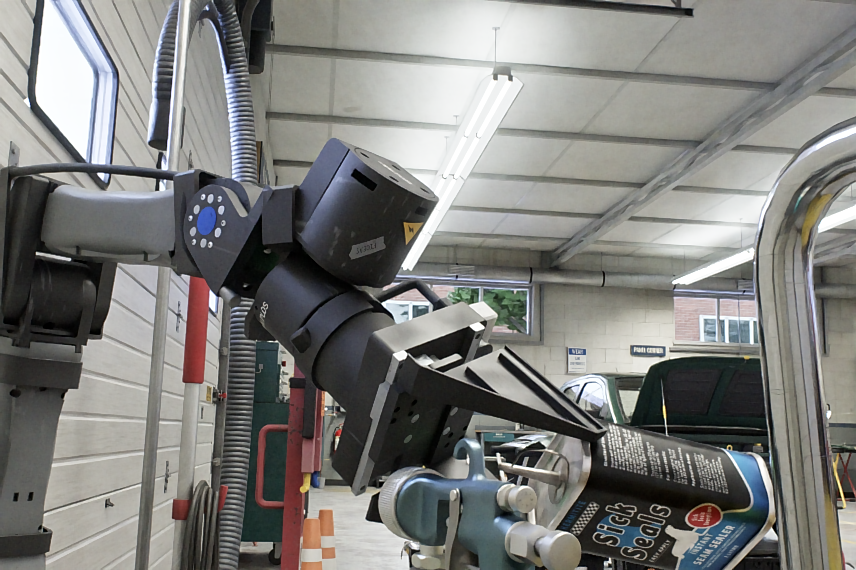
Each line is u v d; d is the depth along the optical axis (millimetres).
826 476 325
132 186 2502
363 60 6937
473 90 7619
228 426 1738
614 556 481
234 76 1863
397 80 7464
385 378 452
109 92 2228
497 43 6693
